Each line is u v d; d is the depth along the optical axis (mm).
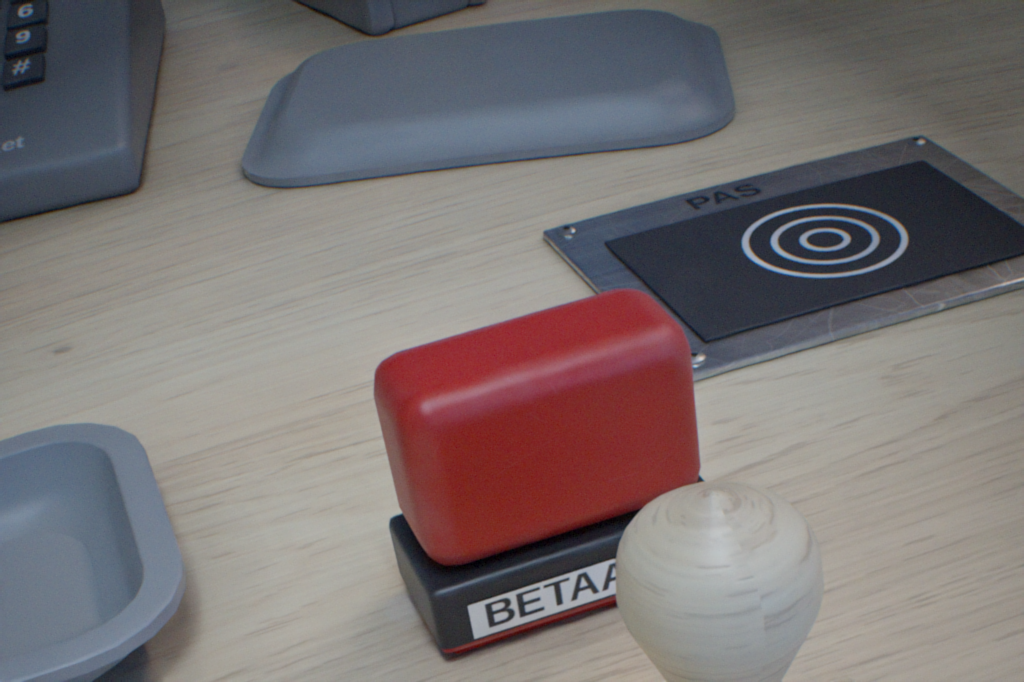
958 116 504
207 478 400
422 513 312
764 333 408
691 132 511
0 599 370
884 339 404
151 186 553
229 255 498
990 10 577
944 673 309
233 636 351
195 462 407
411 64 565
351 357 436
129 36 581
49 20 588
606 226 467
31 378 457
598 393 303
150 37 631
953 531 341
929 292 413
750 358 401
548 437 306
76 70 566
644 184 493
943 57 545
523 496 313
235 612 357
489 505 312
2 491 390
